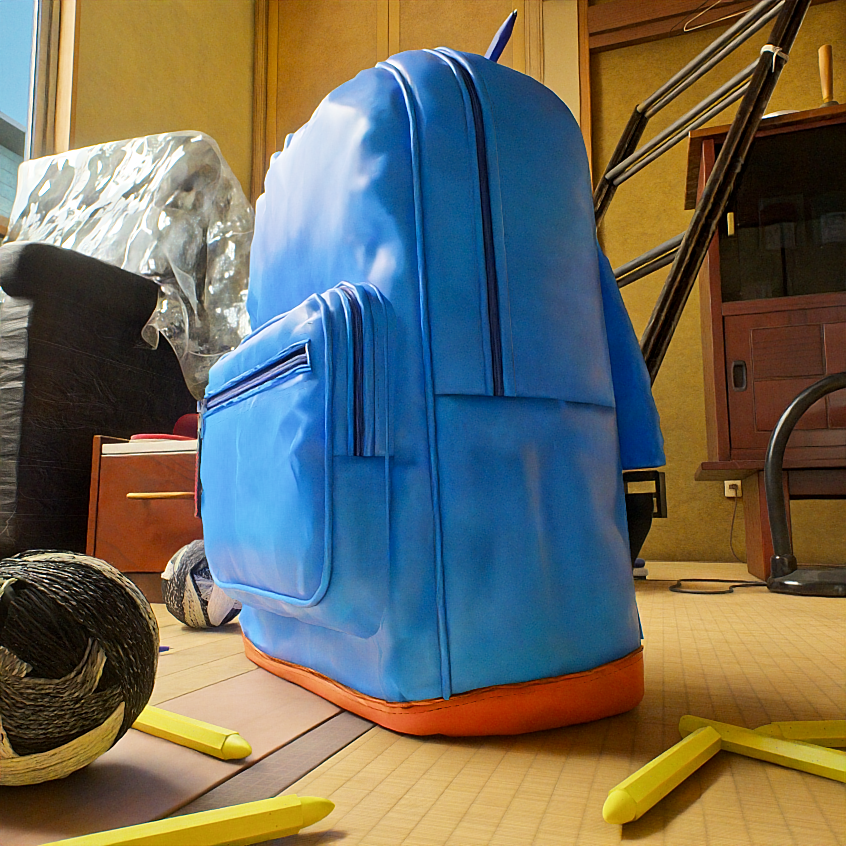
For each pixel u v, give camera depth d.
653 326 1.345
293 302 0.527
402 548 0.385
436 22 2.834
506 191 0.431
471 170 0.424
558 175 0.452
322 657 0.457
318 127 0.490
